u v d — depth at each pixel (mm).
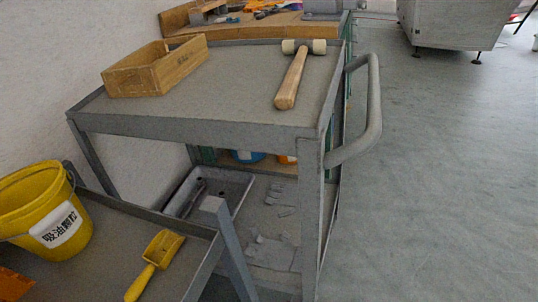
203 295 995
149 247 443
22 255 474
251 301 641
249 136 408
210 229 449
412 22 2558
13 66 483
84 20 606
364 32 3645
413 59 2691
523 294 825
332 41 685
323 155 405
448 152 1462
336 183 987
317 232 491
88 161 644
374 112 407
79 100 640
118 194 762
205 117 457
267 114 440
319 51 621
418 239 1059
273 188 998
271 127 385
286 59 634
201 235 475
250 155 1303
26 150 519
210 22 953
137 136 501
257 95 497
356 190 1347
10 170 496
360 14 4778
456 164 1373
